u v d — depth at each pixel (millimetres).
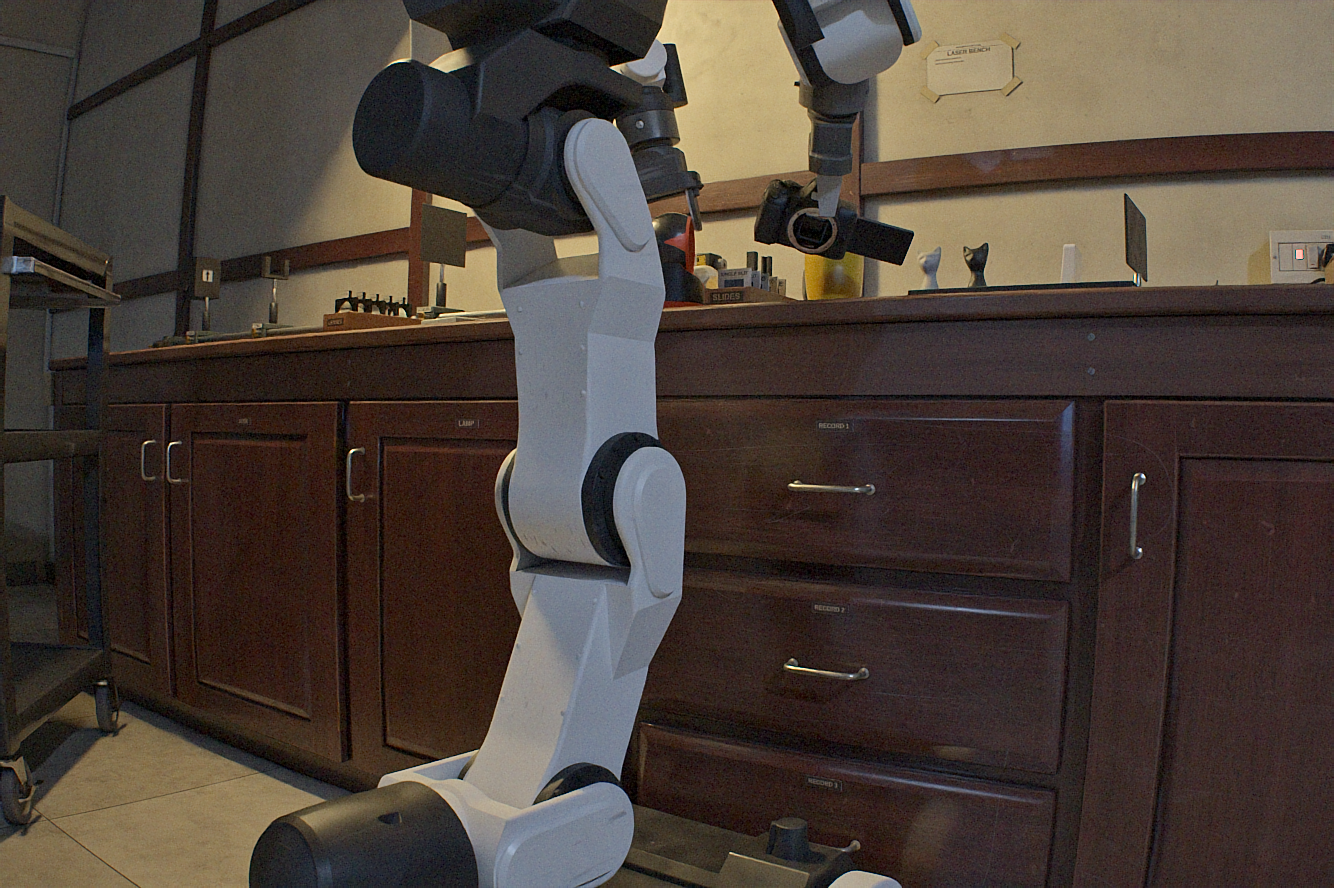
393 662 1709
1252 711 1001
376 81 920
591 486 1048
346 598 1809
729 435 1356
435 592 1651
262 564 1915
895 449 1232
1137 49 1724
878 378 1258
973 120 1902
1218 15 1637
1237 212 1640
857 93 1270
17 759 1490
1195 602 1040
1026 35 1839
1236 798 1005
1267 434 1000
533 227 1076
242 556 1953
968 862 1175
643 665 1136
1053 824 1134
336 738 1801
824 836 1279
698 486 1382
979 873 1167
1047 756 1130
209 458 2017
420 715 1675
